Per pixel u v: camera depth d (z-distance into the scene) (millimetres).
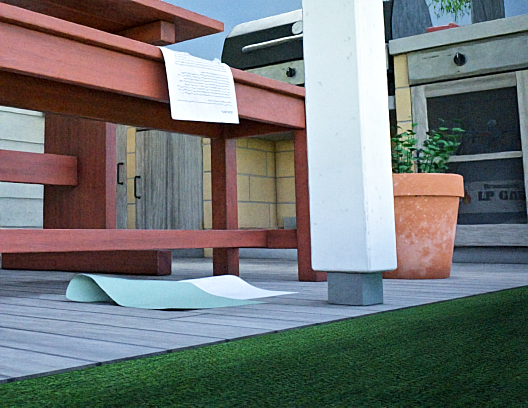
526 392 501
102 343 721
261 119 1573
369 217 1079
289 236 1721
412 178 1718
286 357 650
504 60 2654
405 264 1732
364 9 1140
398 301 1159
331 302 1115
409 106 2898
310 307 1070
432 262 1730
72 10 1936
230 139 1881
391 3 3078
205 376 564
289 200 3861
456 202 1772
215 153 1881
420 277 1726
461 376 558
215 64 1428
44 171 2109
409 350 685
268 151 3913
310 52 1169
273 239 1750
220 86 1418
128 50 1255
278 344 728
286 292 1347
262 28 3541
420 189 1712
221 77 1427
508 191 2623
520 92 2618
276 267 2422
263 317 942
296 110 1683
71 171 2186
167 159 3753
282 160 3917
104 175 2119
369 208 1082
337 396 491
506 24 2649
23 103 1409
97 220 2120
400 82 2934
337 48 1136
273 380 547
